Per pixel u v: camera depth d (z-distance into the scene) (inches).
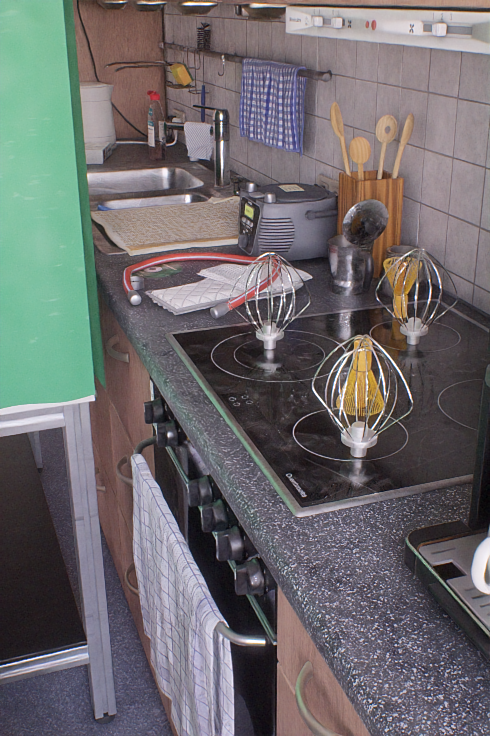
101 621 71.07
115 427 75.65
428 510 37.30
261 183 98.35
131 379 64.60
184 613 46.27
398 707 27.04
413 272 62.53
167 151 122.35
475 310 60.26
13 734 74.25
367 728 27.63
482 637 27.73
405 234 68.68
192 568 44.69
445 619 30.81
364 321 58.23
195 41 114.94
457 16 35.21
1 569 80.34
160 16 128.24
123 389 68.73
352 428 40.88
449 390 48.08
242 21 96.96
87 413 63.74
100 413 83.73
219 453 42.12
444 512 37.14
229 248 75.69
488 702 27.18
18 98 52.97
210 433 44.01
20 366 59.81
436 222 64.01
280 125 85.01
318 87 80.31
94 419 88.77
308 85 82.38
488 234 58.01
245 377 49.96
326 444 42.49
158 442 52.19
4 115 53.18
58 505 107.62
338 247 62.37
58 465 116.76
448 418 44.94
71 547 99.43
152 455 60.75
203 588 43.15
